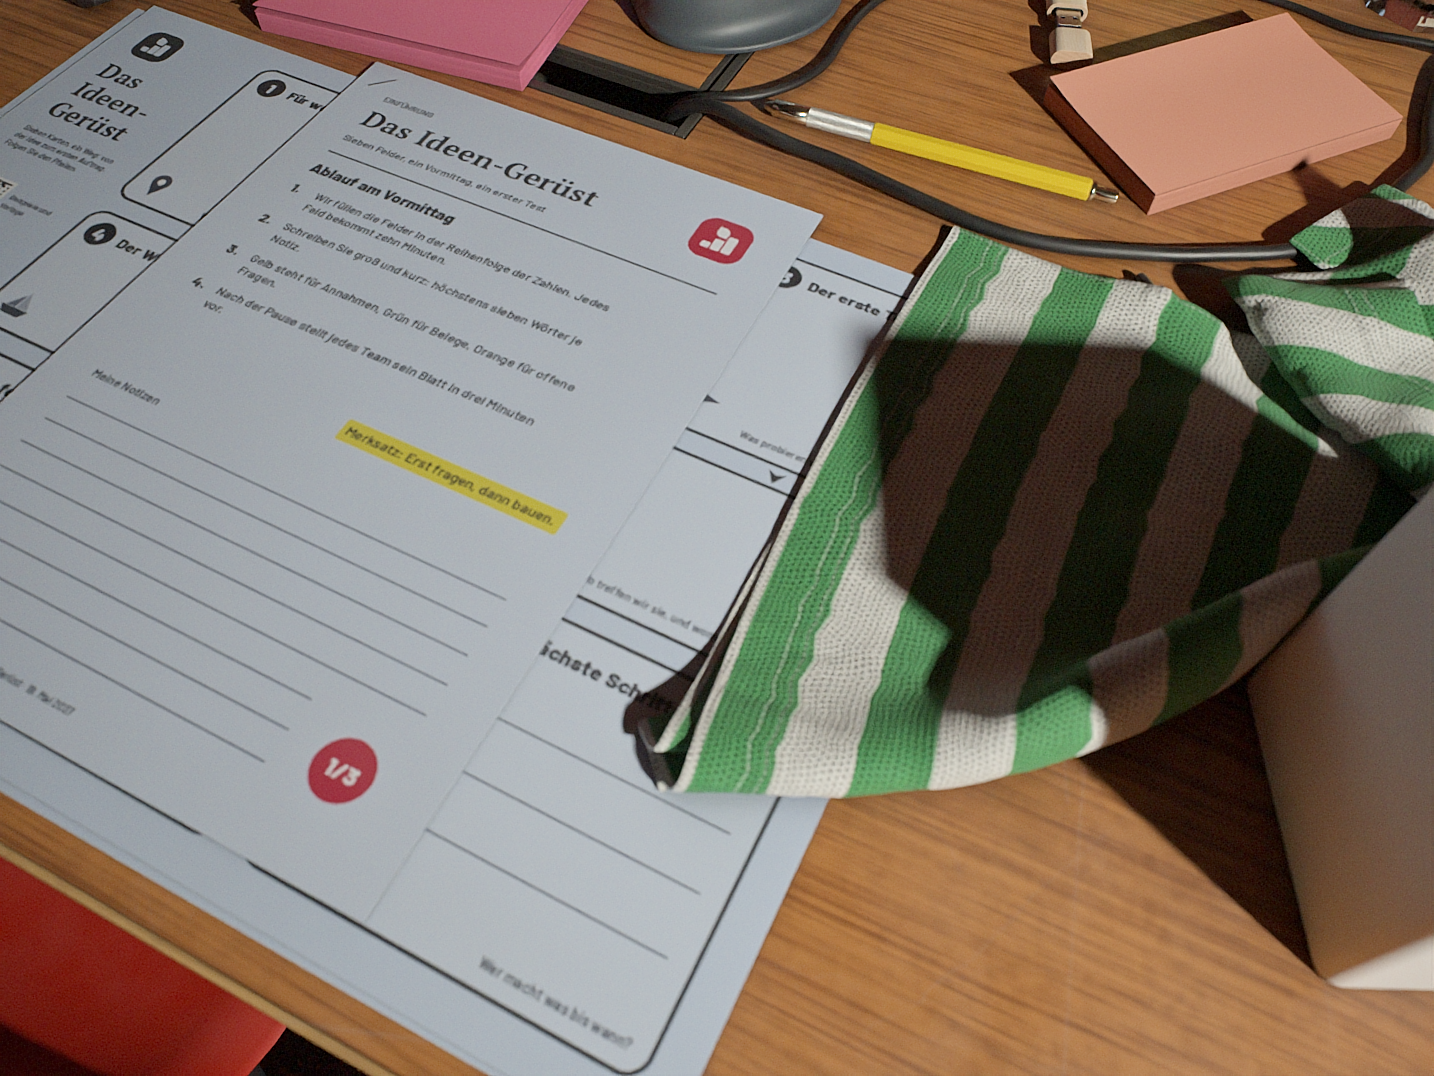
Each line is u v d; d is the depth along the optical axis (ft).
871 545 1.127
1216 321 1.289
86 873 0.941
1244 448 1.159
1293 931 0.938
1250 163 1.432
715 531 1.140
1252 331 1.317
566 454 1.186
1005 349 1.277
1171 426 1.200
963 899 0.947
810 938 0.926
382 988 0.894
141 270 1.325
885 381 1.246
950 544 1.131
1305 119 1.485
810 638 1.064
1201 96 1.506
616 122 1.500
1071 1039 0.888
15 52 1.556
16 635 1.054
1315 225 1.382
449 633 1.066
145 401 1.211
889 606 1.087
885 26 1.635
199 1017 1.690
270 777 0.984
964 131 1.507
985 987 0.908
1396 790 0.815
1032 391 1.244
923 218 1.410
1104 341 1.291
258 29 1.597
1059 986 0.910
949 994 0.905
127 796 0.975
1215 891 0.955
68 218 1.371
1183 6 1.683
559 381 1.240
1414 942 0.797
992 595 1.095
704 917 0.930
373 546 1.117
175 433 1.189
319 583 1.093
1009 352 1.274
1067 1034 0.890
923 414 1.222
